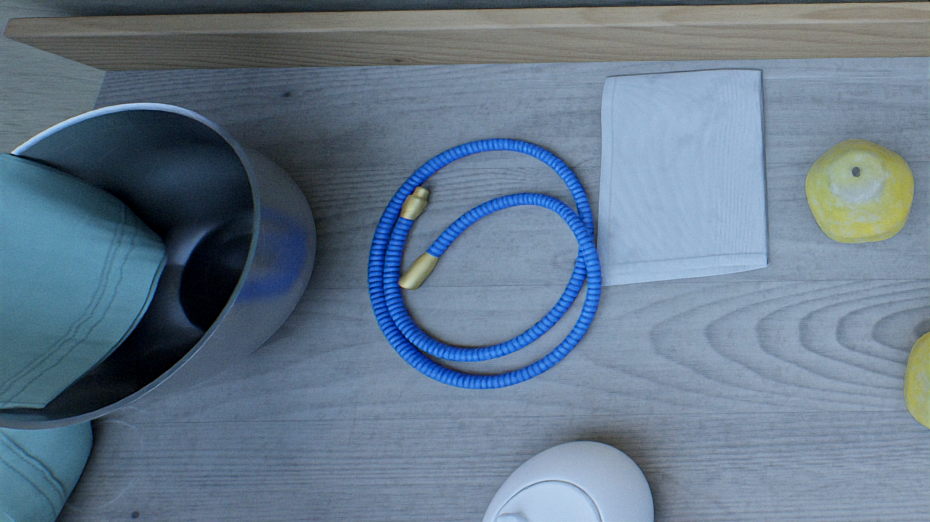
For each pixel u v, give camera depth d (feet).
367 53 1.537
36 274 1.254
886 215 1.279
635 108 1.542
